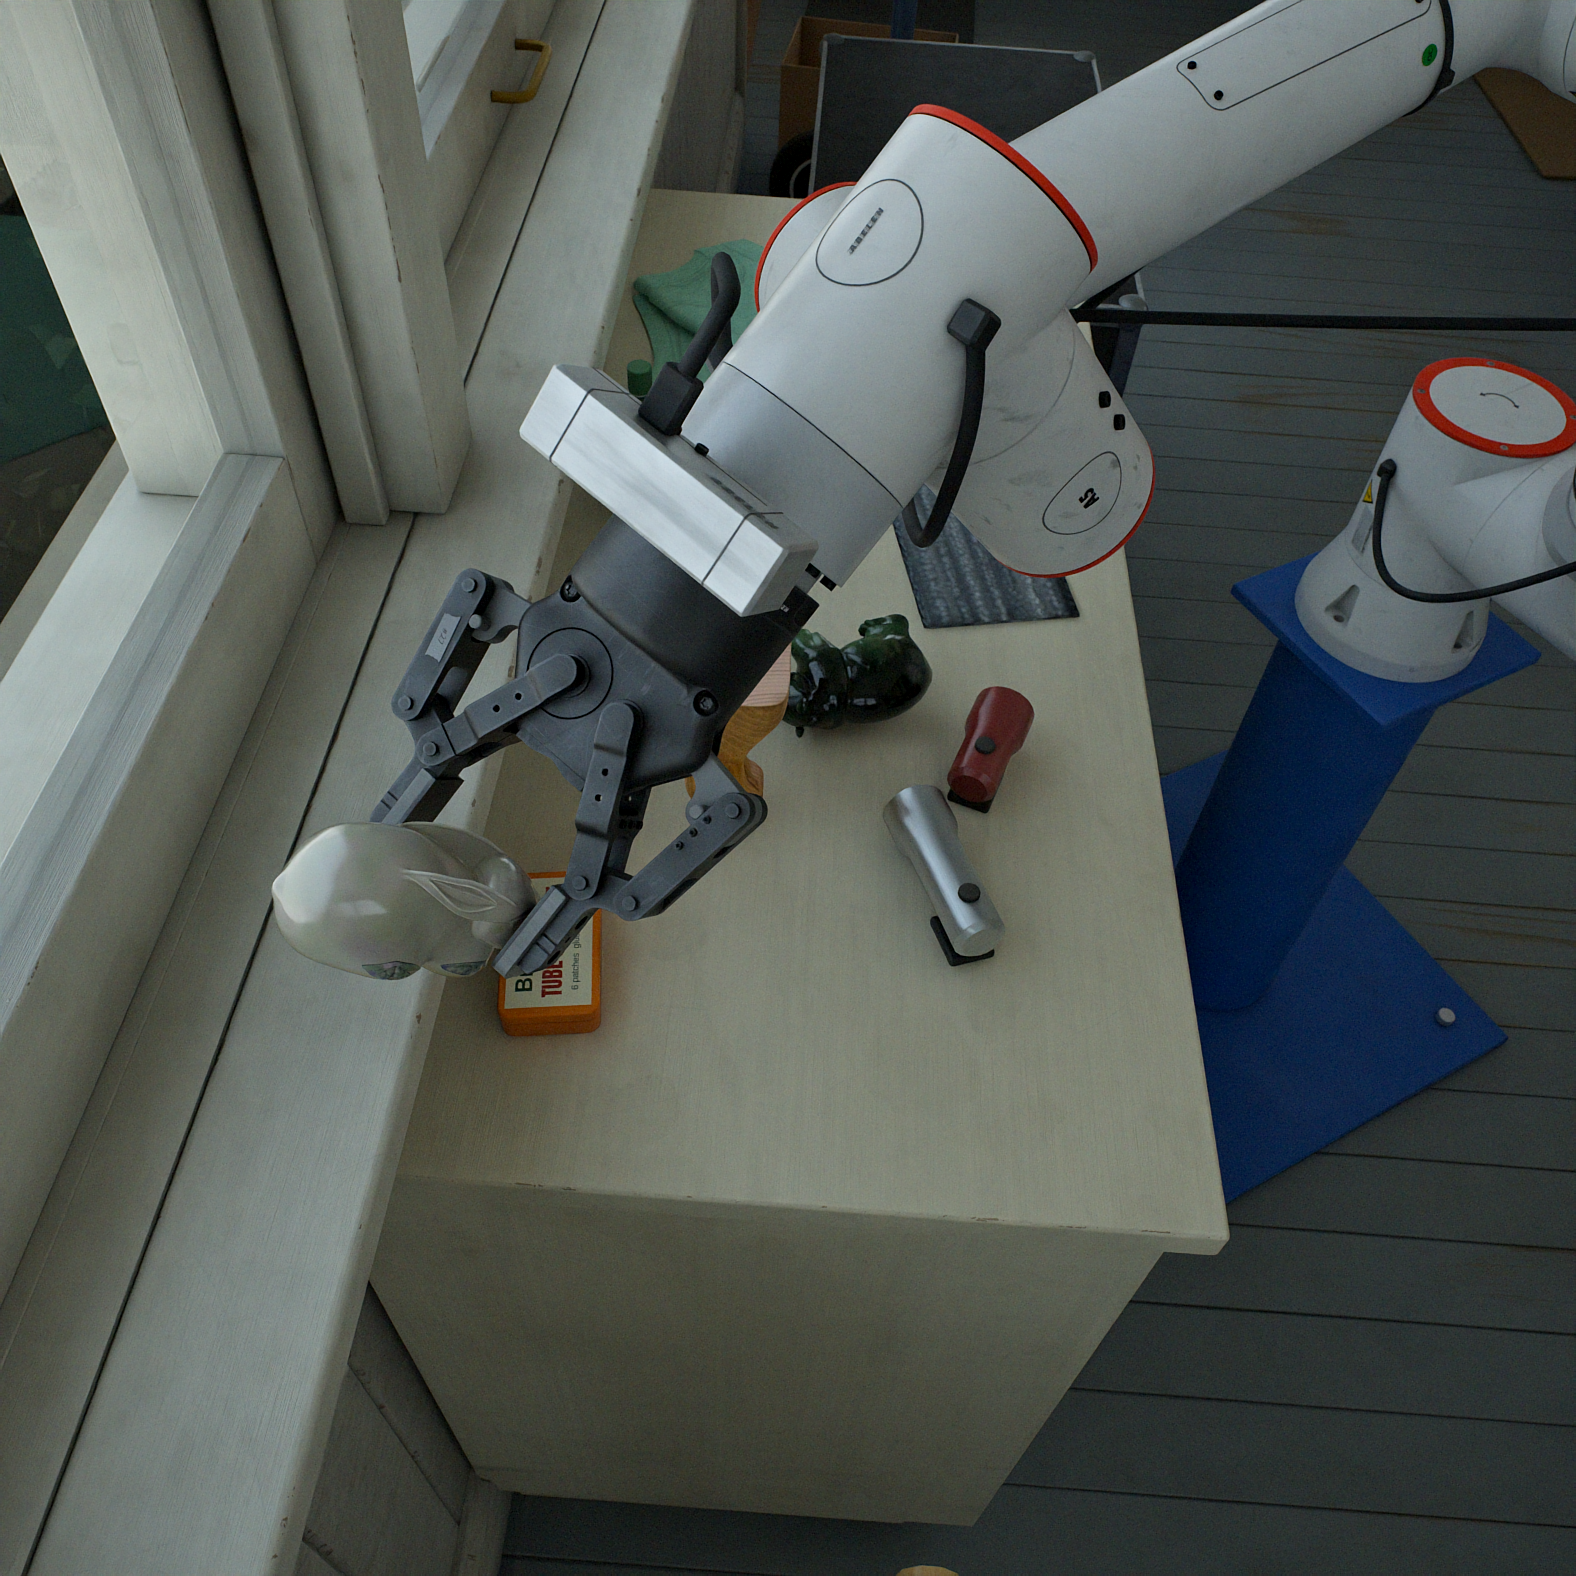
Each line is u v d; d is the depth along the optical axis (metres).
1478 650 1.108
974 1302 0.701
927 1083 0.630
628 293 1.054
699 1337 0.772
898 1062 0.636
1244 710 1.802
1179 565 1.986
